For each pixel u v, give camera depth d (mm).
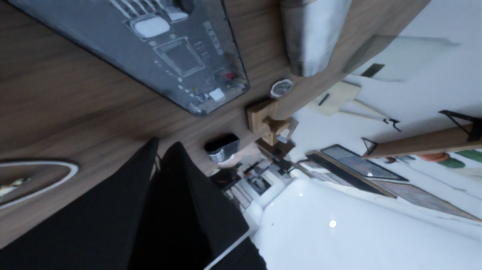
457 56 315
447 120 434
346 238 1603
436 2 276
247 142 192
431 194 791
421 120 488
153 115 57
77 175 56
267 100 112
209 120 87
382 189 1167
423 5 254
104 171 64
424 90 409
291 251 2131
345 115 733
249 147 3071
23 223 57
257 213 5139
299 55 70
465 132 365
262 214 5432
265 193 6598
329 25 52
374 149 720
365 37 170
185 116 70
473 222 753
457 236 953
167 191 51
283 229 2979
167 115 62
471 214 711
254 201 6179
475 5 252
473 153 408
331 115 783
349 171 1309
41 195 52
